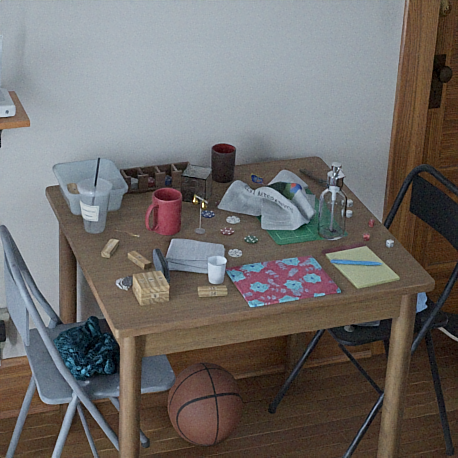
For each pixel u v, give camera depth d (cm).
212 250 355.1
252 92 403.5
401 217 439.9
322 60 407.4
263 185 395.2
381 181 433.5
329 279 346.6
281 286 342.1
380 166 430.9
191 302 334.0
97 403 426.6
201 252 353.9
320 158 414.2
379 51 413.1
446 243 465.4
